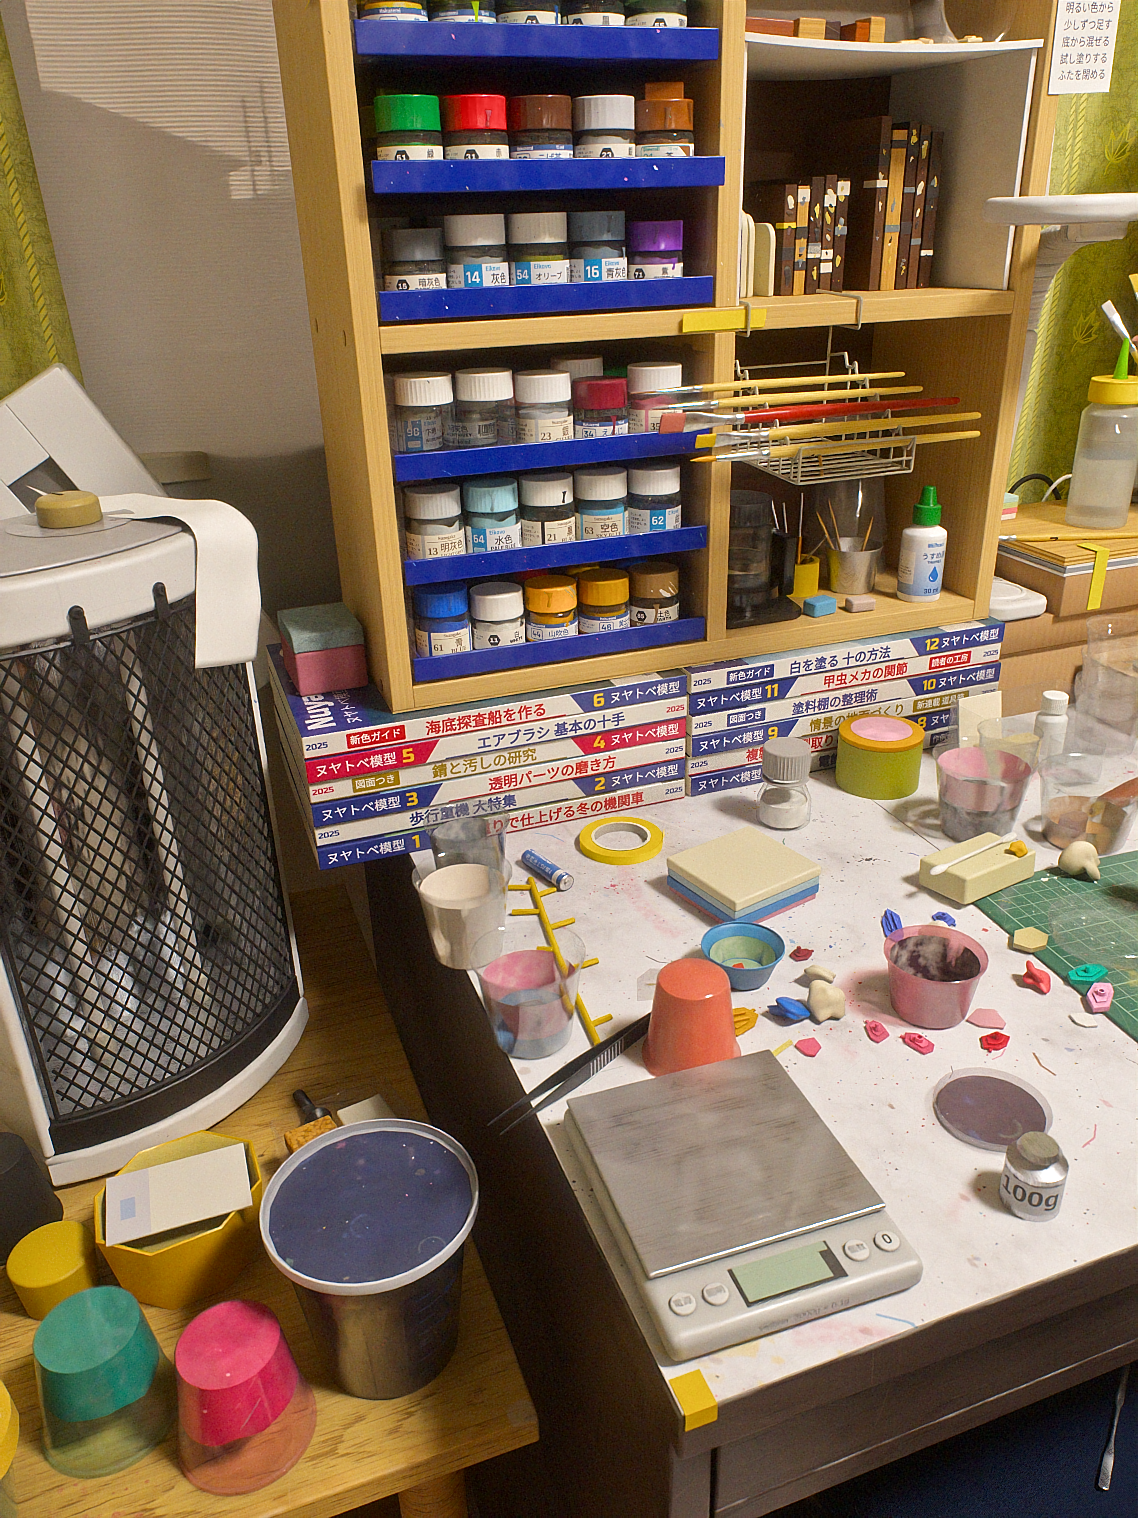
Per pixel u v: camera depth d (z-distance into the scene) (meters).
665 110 0.628
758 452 0.661
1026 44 0.687
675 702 0.769
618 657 0.756
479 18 0.590
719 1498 0.449
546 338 0.656
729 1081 0.514
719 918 0.659
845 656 0.804
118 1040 0.678
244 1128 0.748
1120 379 0.891
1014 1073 0.542
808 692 0.807
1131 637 0.929
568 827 0.771
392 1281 0.516
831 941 0.643
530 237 0.643
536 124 0.608
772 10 0.751
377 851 0.736
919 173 0.759
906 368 0.868
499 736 0.733
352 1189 0.571
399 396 0.660
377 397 0.636
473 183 0.599
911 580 0.832
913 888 0.691
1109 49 0.703
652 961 0.631
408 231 0.618
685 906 0.680
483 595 0.723
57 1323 0.548
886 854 0.728
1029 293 0.753
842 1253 0.432
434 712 0.717
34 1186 0.662
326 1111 0.739
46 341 0.826
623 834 0.761
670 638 0.764
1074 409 1.181
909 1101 0.527
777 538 0.831
